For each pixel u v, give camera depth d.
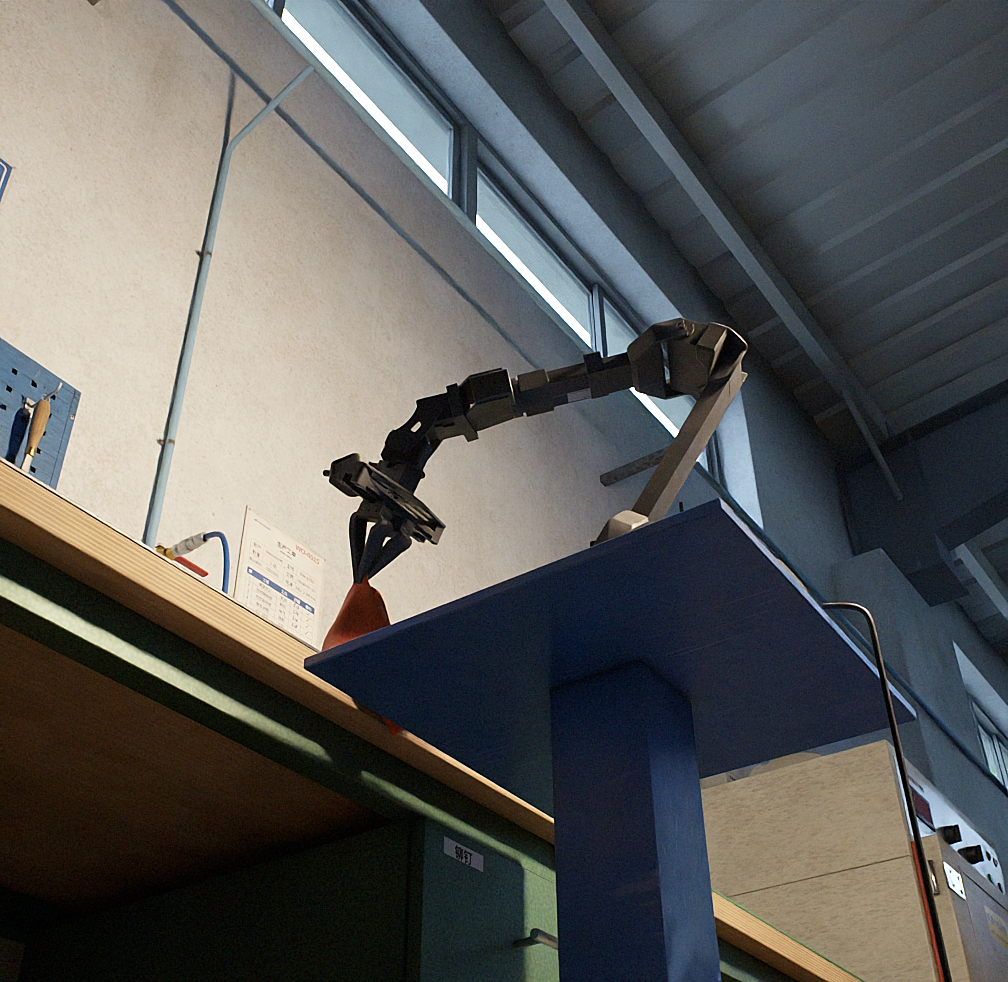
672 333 1.390
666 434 3.693
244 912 1.387
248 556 2.330
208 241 2.567
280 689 1.188
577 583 1.035
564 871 1.069
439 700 1.199
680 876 1.047
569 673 1.157
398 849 1.296
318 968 1.282
